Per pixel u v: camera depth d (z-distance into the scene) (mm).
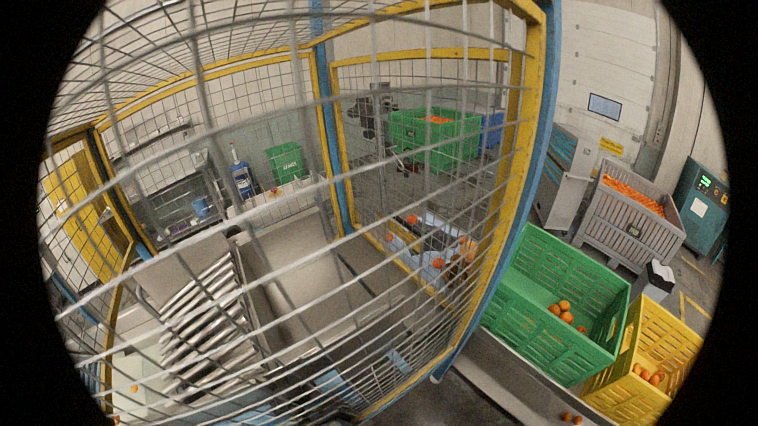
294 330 729
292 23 75
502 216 369
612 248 1480
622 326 344
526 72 233
